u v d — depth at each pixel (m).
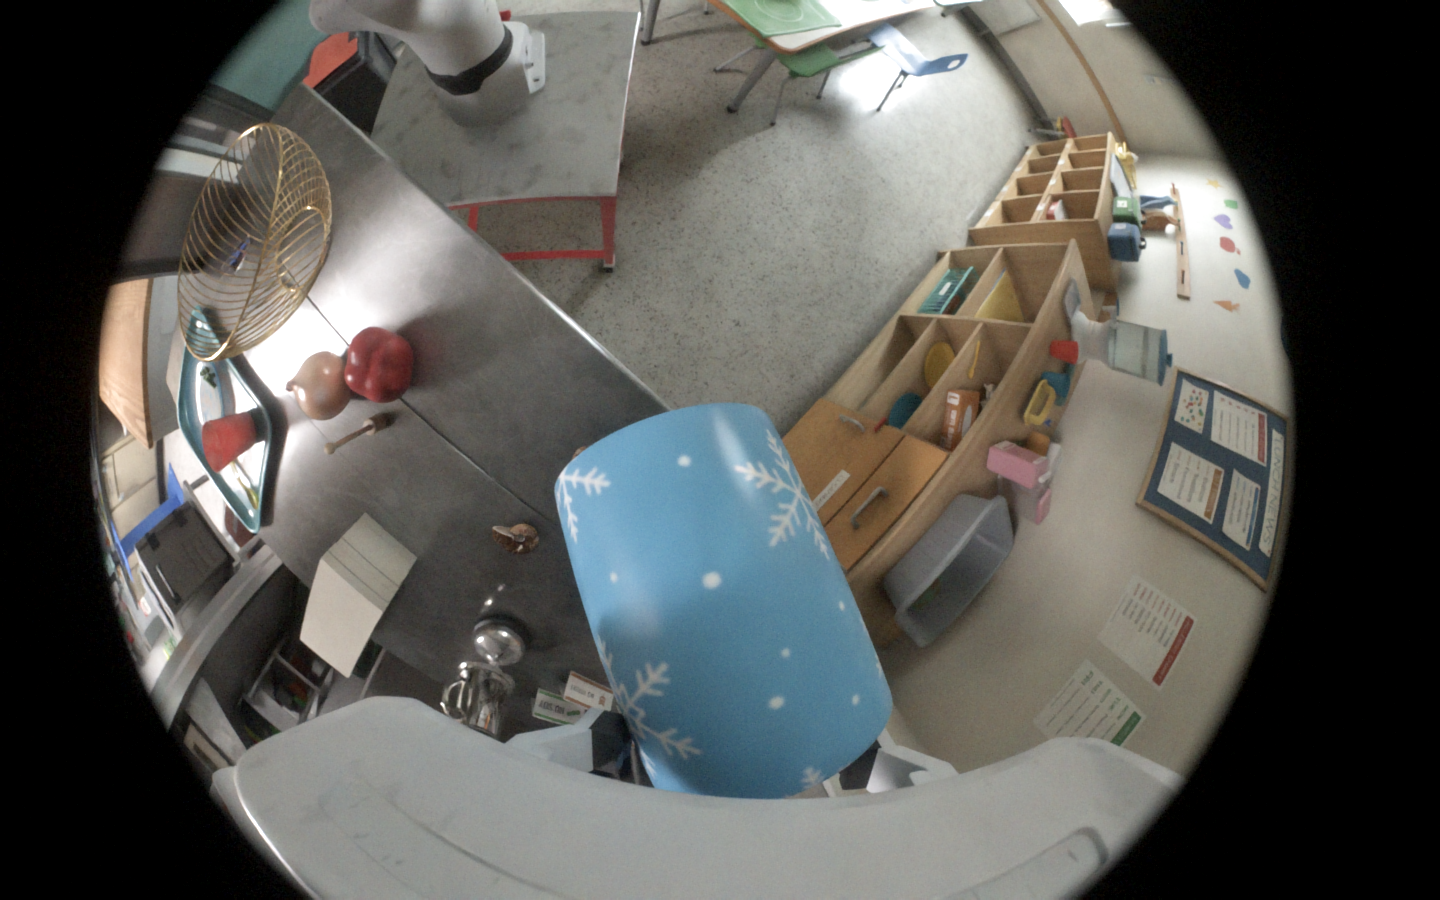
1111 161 0.592
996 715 0.542
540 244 1.084
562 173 0.427
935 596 0.835
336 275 0.269
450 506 0.385
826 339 1.407
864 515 0.876
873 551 0.788
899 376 1.175
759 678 0.081
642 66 0.921
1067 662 0.473
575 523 0.115
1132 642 0.327
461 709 0.369
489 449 0.378
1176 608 0.240
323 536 0.347
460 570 0.411
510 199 0.437
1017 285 1.094
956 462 0.759
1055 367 0.789
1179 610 0.227
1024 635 0.631
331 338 0.290
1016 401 0.767
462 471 0.377
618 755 0.089
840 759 0.070
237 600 0.512
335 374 0.265
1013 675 0.583
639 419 0.407
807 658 0.084
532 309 0.347
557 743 0.079
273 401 0.278
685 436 0.110
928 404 0.970
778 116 1.085
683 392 1.349
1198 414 0.333
